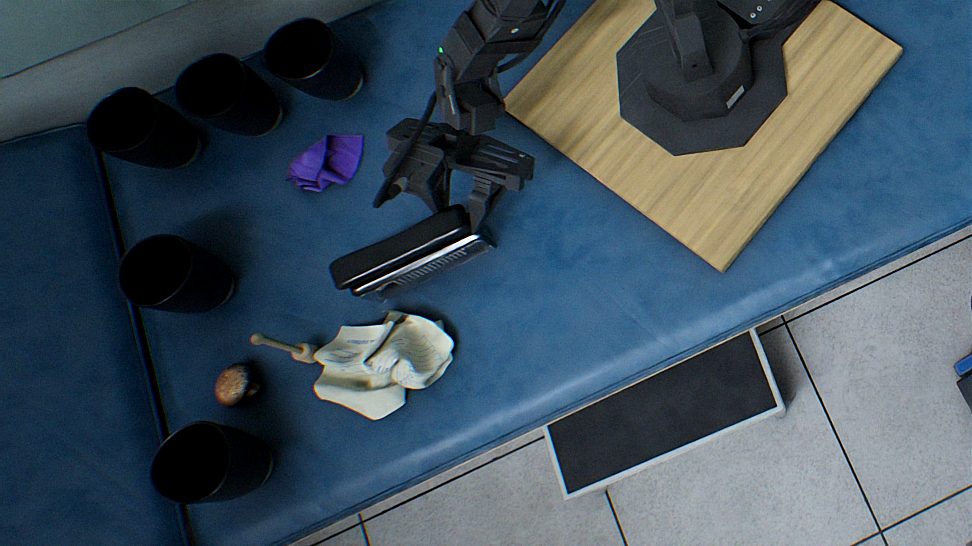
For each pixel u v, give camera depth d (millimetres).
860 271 1190
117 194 1241
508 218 1210
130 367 1163
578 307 1173
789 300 1180
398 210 1219
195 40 1275
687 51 1078
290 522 1105
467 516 1766
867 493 1763
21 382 1129
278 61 1198
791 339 1855
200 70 1187
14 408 1118
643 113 1222
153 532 1095
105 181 1262
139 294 1112
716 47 1168
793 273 1180
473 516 1766
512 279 1186
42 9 1110
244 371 1126
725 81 1158
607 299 1175
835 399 1818
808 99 1233
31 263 1183
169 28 1237
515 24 963
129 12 1169
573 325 1166
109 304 1183
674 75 1157
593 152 1217
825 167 1223
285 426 1136
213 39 1287
